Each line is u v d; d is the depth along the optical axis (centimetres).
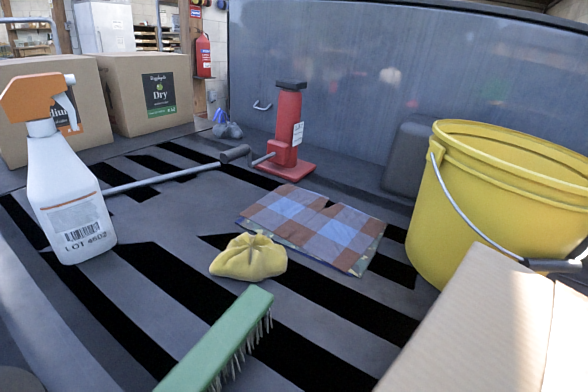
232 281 38.5
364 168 81.5
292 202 57.9
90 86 70.6
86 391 23.6
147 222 47.8
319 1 73.0
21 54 545.9
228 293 36.6
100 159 71.1
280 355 29.8
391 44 68.8
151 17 534.0
